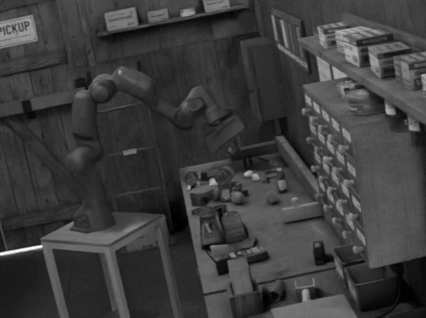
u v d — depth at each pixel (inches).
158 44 242.44
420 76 63.67
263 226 130.28
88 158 158.26
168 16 238.01
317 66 127.79
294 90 154.98
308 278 106.53
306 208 129.42
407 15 77.40
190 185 151.04
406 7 77.17
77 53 241.10
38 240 254.59
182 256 227.67
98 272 226.84
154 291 208.00
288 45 145.63
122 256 235.58
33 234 254.09
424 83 60.42
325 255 112.57
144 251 236.42
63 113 247.38
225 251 121.75
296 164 149.84
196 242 128.77
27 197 251.62
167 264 166.78
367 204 80.83
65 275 228.75
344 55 84.30
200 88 159.44
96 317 198.66
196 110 156.85
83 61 241.71
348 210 88.13
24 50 242.70
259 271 113.74
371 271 98.93
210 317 100.74
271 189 147.31
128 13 234.79
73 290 217.39
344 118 82.45
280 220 131.48
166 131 247.78
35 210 252.63
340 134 84.83
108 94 154.17
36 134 247.99
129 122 246.38
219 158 250.66
